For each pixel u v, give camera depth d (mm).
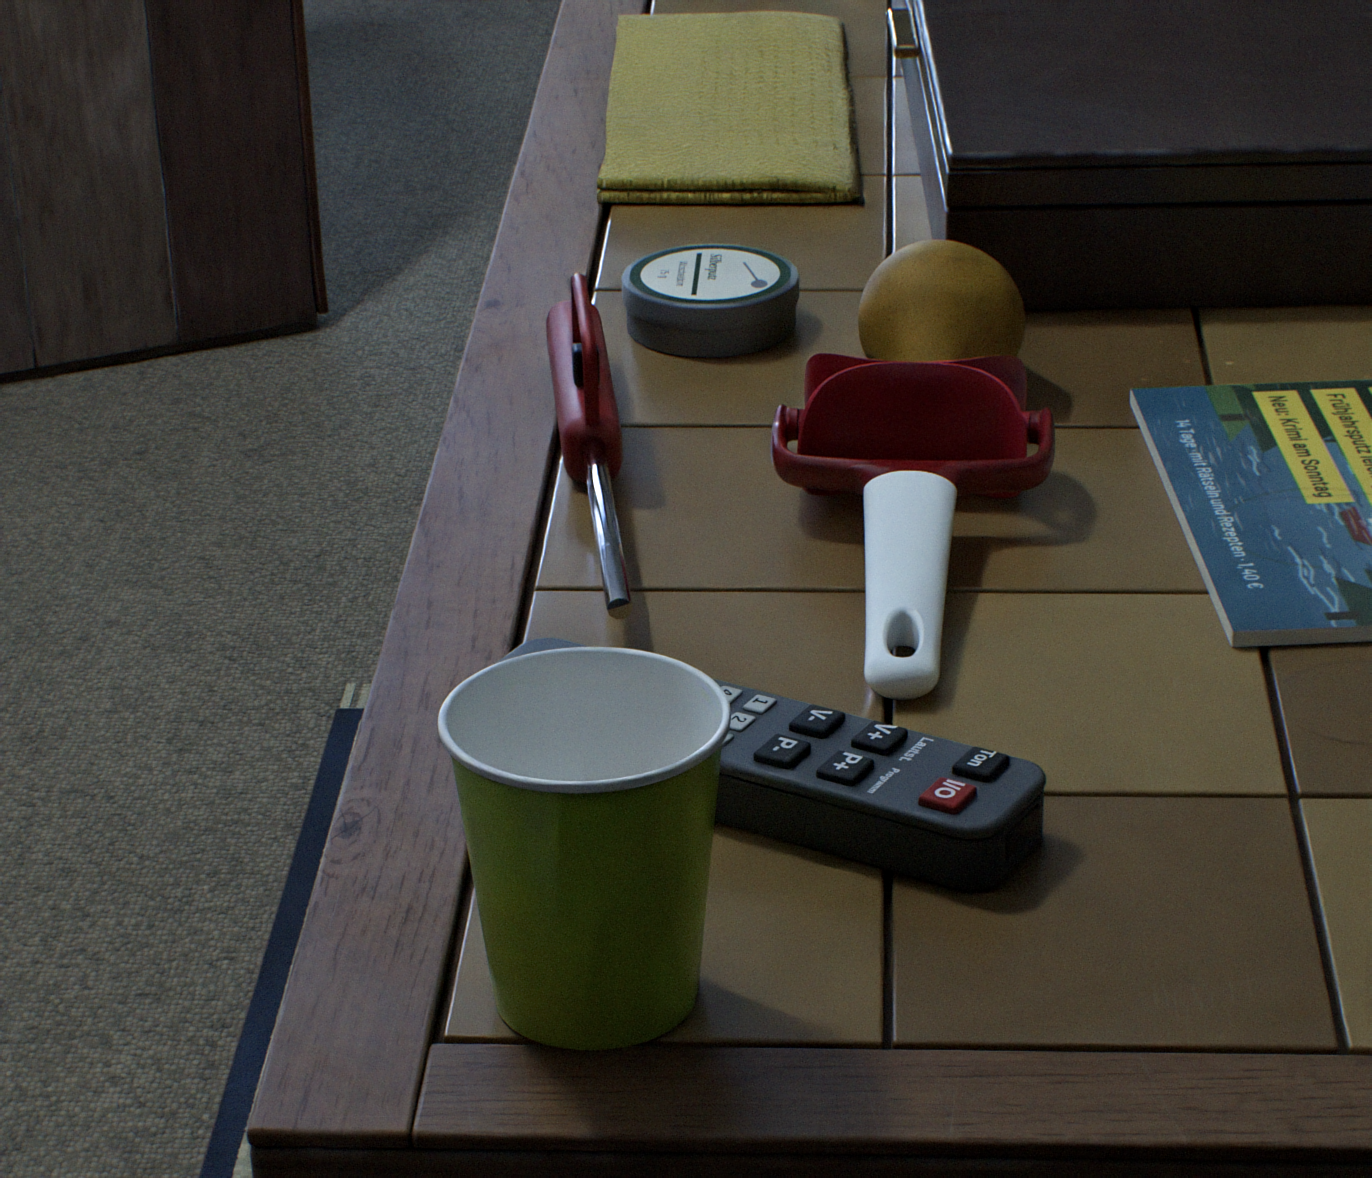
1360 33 1528
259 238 2758
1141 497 1278
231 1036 1922
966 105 1453
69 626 2365
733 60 1705
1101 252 1423
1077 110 1445
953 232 1419
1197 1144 923
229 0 2657
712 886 1043
